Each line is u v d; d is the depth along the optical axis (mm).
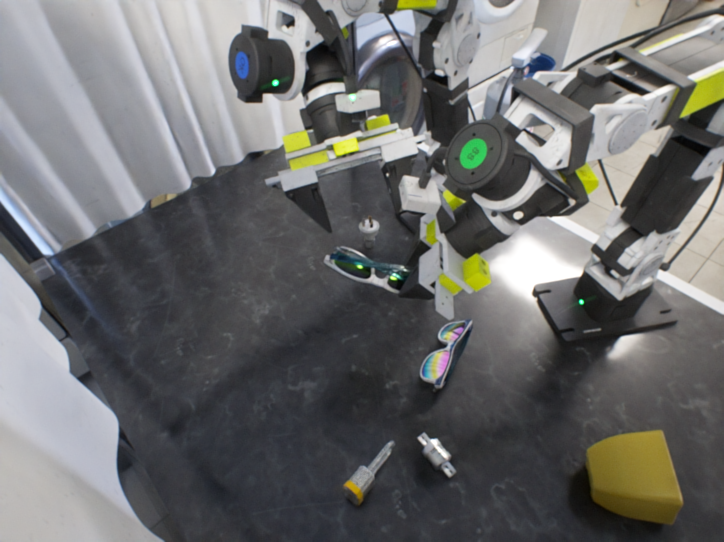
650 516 554
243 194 1042
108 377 735
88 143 861
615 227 671
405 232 942
